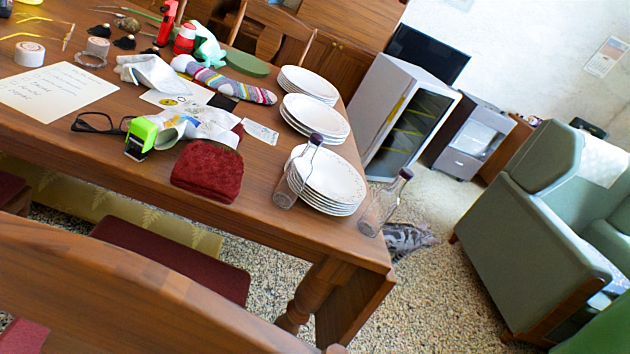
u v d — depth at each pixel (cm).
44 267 24.5
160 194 65.9
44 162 63.9
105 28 99.1
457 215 261.2
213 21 290.8
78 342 29.9
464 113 297.3
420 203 252.6
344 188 73.9
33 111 60.2
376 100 236.5
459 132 304.2
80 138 59.5
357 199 70.6
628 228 186.6
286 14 159.6
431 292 174.2
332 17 273.8
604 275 139.6
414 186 273.3
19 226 24.9
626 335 119.5
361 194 73.1
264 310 127.2
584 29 301.8
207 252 126.8
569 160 166.1
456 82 326.1
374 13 271.3
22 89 64.0
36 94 64.4
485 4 296.6
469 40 309.6
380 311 149.8
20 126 56.1
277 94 116.4
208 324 25.0
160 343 26.4
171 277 25.5
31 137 55.9
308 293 74.7
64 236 25.1
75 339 29.7
